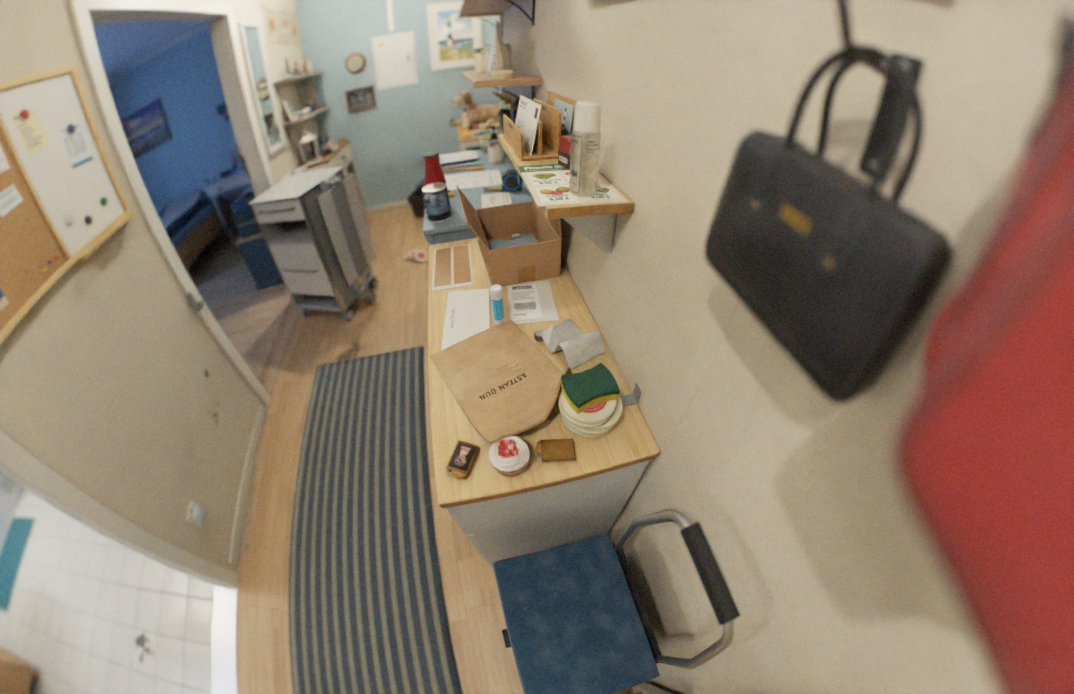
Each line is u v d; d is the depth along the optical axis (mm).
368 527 1191
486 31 2362
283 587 955
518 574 590
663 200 461
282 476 1298
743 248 235
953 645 94
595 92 579
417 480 1357
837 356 173
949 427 55
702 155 356
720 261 269
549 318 847
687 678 543
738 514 393
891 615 158
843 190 151
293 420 1519
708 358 430
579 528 851
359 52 2171
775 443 323
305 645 813
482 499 546
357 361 1814
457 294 906
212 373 1147
